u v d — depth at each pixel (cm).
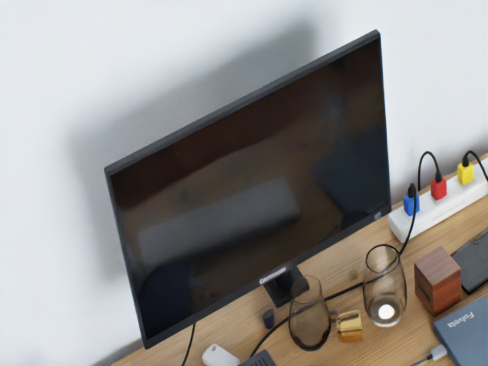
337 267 219.1
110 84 190.8
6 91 182.2
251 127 181.1
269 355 202.3
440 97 228.5
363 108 190.5
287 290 215.4
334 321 208.8
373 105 191.3
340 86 186.1
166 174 177.1
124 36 188.1
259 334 210.3
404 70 220.7
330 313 209.9
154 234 181.2
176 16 191.2
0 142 185.7
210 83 200.4
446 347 198.1
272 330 209.7
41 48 181.8
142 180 175.5
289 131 185.1
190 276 188.6
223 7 194.8
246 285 195.5
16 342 204.9
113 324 213.8
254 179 186.0
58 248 200.3
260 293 217.9
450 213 222.5
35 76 183.5
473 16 223.2
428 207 221.2
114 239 205.3
